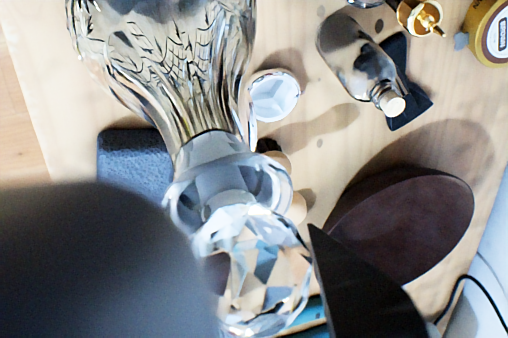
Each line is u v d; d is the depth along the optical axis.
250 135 0.403
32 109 0.435
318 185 0.525
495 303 0.604
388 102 0.348
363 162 0.518
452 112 0.502
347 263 0.139
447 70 0.473
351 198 0.490
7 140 1.362
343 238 0.572
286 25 0.426
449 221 0.541
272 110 0.460
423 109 0.480
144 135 0.447
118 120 0.452
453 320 0.759
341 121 0.485
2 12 0.389
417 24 0.321
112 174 0.439
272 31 0.427
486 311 0.662
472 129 0.519
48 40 0.406
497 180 0.571
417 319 0.103
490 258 0.645
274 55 0.439
